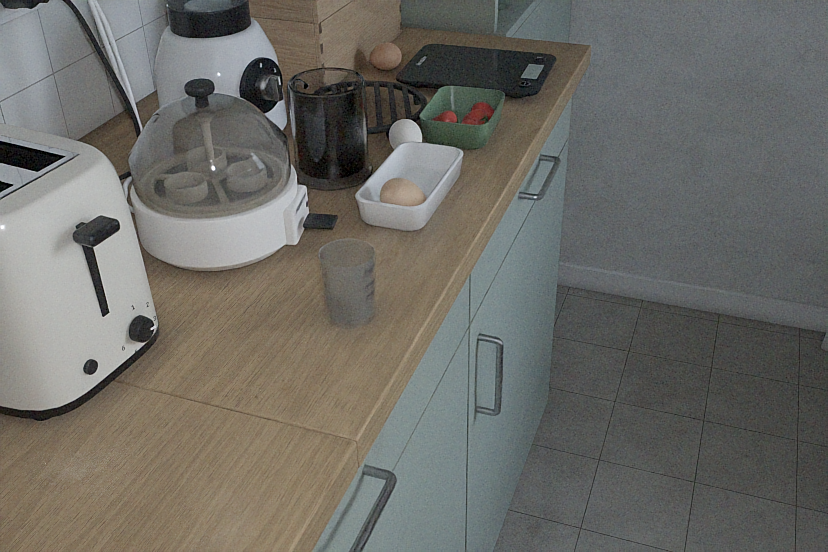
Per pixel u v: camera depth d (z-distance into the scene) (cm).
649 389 215.1
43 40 114.6
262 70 115.8
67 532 66.4
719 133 216.1
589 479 191.4
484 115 121.3
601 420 206.5
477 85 133.2
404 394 93.4
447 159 112.5
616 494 187.7
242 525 66.7
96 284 74.9
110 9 125.6
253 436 74.5
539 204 146.4
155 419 76.5
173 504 68.5
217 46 112.4
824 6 193.8
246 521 67.0
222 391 79.3
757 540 177.1
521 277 142.7
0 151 79.3
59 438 74.8
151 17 134.5
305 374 81.1
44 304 71.0
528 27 173.3
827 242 220.9
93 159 75.2
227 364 82.5
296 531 66.1
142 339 80.4
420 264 96.0
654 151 224.0
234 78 113.6
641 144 224.3
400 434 94.6
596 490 188.8
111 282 76.8
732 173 220.1
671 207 230.3
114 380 81.1
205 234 91.1
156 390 79.8
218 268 94.0
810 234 221.4
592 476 192.1
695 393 213.6
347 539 84.2
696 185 224.9
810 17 195.9
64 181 71.9
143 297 81.3
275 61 119.0
